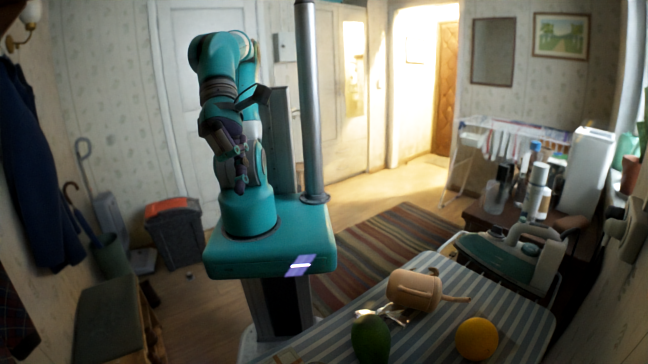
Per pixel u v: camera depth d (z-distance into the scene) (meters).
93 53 1.401
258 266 0.539
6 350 0.302
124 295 0.999
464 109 2.531
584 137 0.632
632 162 0.444
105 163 1.666
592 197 0.642
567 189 0.713
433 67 3.694
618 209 0.355
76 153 1.389
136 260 1.788
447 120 3.783
